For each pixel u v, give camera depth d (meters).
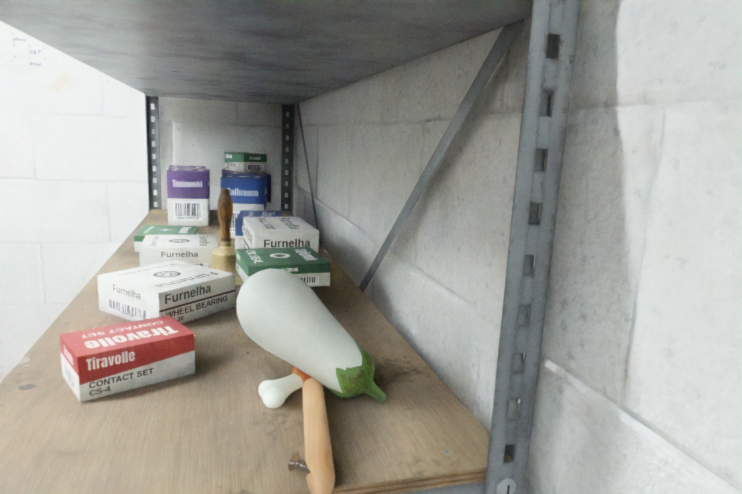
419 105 0.719
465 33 0.485
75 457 0.415
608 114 0.370
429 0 0.378
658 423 0.329
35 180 1.654
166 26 0.521
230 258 0.897
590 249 0.389
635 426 0.348
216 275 0.768
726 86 0.284
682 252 0.311
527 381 0.414
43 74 1.599
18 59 1.574
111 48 0.685
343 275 1.004
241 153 1.472
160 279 0.733
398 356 0.639
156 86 1.262
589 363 0.392
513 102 0.489
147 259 0.923
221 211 0.886
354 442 0.454
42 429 0.451
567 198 0.415
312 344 0.497
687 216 0.308
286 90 1.196
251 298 0.510
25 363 0.573
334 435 0.463
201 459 0.420
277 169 1.843
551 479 0.436
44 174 1.655
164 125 1.719
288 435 0.460
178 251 0.936
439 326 0.655
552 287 0.434
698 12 0.300
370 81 0.949
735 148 0.279
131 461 0.413
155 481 0.391
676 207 0.315
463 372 0.592
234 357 0.614
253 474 0.405
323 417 0.449
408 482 0.410
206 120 1.750
